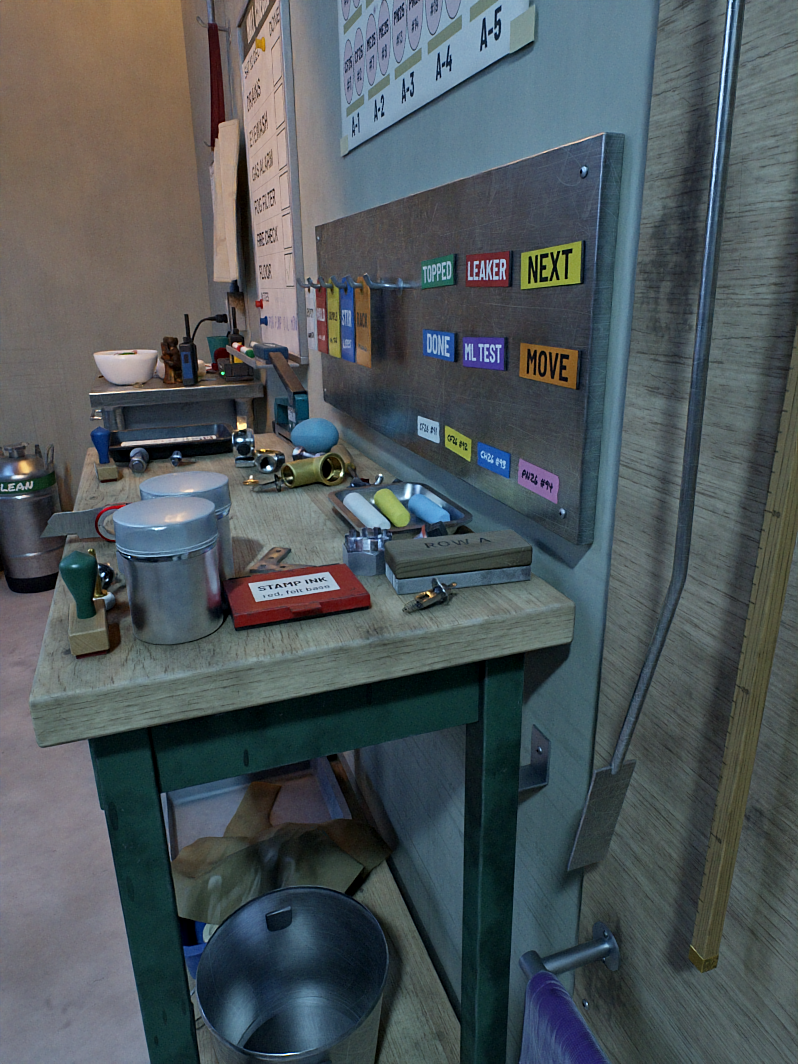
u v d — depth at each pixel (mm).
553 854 730
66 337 2985
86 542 764
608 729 574
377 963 891
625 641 538
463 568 627
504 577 640
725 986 480
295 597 583
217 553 619
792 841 411
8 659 2420
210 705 518
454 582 605
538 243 582
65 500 3177
